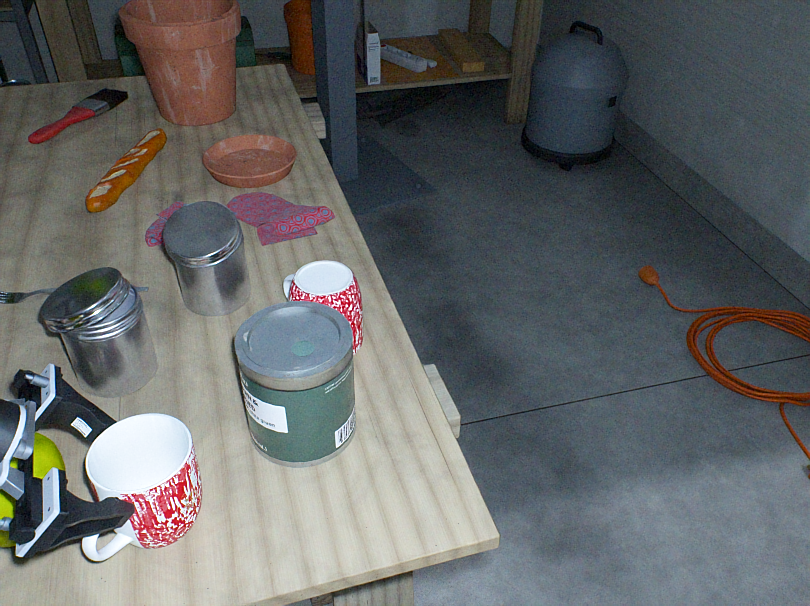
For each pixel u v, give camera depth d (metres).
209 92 1.261
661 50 2.564
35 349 0.832
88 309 0.704
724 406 1.786
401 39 3.202
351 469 0.702
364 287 0.931
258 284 0.933
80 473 0.696
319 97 2.460
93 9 2.873
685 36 2.429
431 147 2.869
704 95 2.381
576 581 1.415
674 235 2.388
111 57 2.997
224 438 0.731
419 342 1.956
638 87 2.731
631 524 1.517
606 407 1.777
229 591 0.603
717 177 2.381
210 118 1.295
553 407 1.774
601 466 1.635
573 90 2.494
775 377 1.869
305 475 0.696
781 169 2.111
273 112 1.349
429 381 0.800
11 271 0.948
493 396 1.801
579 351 1.936
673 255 2.297
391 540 0.642
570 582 1.413
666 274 2.216
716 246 2.339
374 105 3.148
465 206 2.518
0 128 1.275
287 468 0.702
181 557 0.627
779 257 2.172
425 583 1.406
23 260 0.968
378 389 0.788
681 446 1.684
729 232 2.366
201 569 0.618
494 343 1.956
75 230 1.026
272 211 1.070
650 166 2.734
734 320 2.032
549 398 1.798
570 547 1.473
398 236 2.363
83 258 0.973
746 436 1.712
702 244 2.348
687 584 1.415
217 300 0.866
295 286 0.782
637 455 1.661
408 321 2.024
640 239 2.367
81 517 0.521
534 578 1.418
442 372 1.865
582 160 2.649
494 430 1.713
